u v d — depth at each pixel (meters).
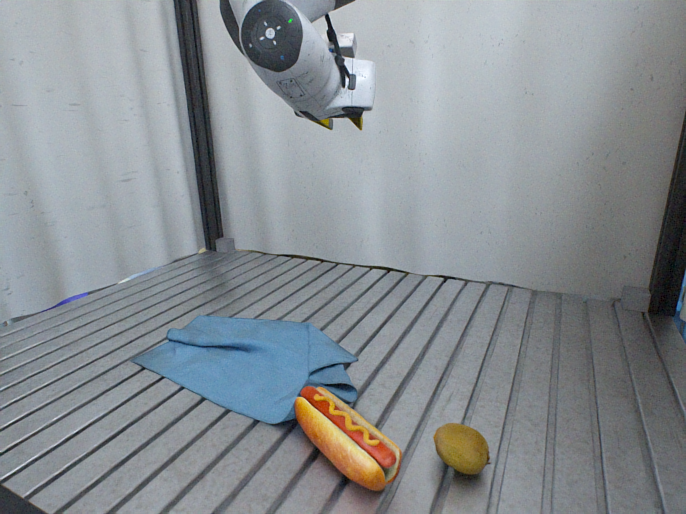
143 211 1.067
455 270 0.982
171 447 0.489
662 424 0.502
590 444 0.475
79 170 0.906
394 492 0.423
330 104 0.581
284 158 1.113
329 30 0.568
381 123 0.968
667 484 0.421
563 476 0.434
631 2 0.712
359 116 0.672
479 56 0.832
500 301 0.850
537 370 0.616
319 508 0.406
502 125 0.856
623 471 0.438
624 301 0.795
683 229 0.724
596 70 0.755
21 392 0.599
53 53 0.836
